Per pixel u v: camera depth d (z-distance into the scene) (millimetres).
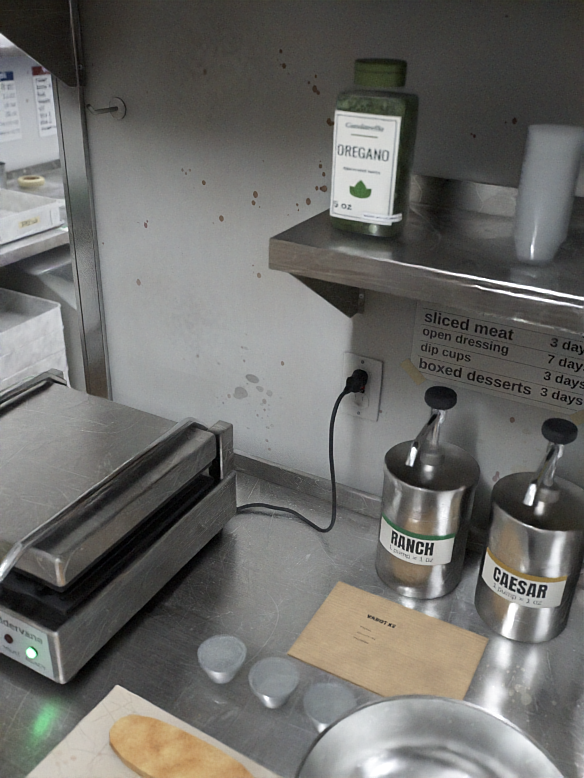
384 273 885
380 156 899
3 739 940
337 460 1380
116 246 1426
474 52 995
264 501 1383
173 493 1130
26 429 1181
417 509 1097
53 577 935
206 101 1212
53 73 1254
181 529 1153
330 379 1315
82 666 1043
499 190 1045
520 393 1155
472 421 1216
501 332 1131
